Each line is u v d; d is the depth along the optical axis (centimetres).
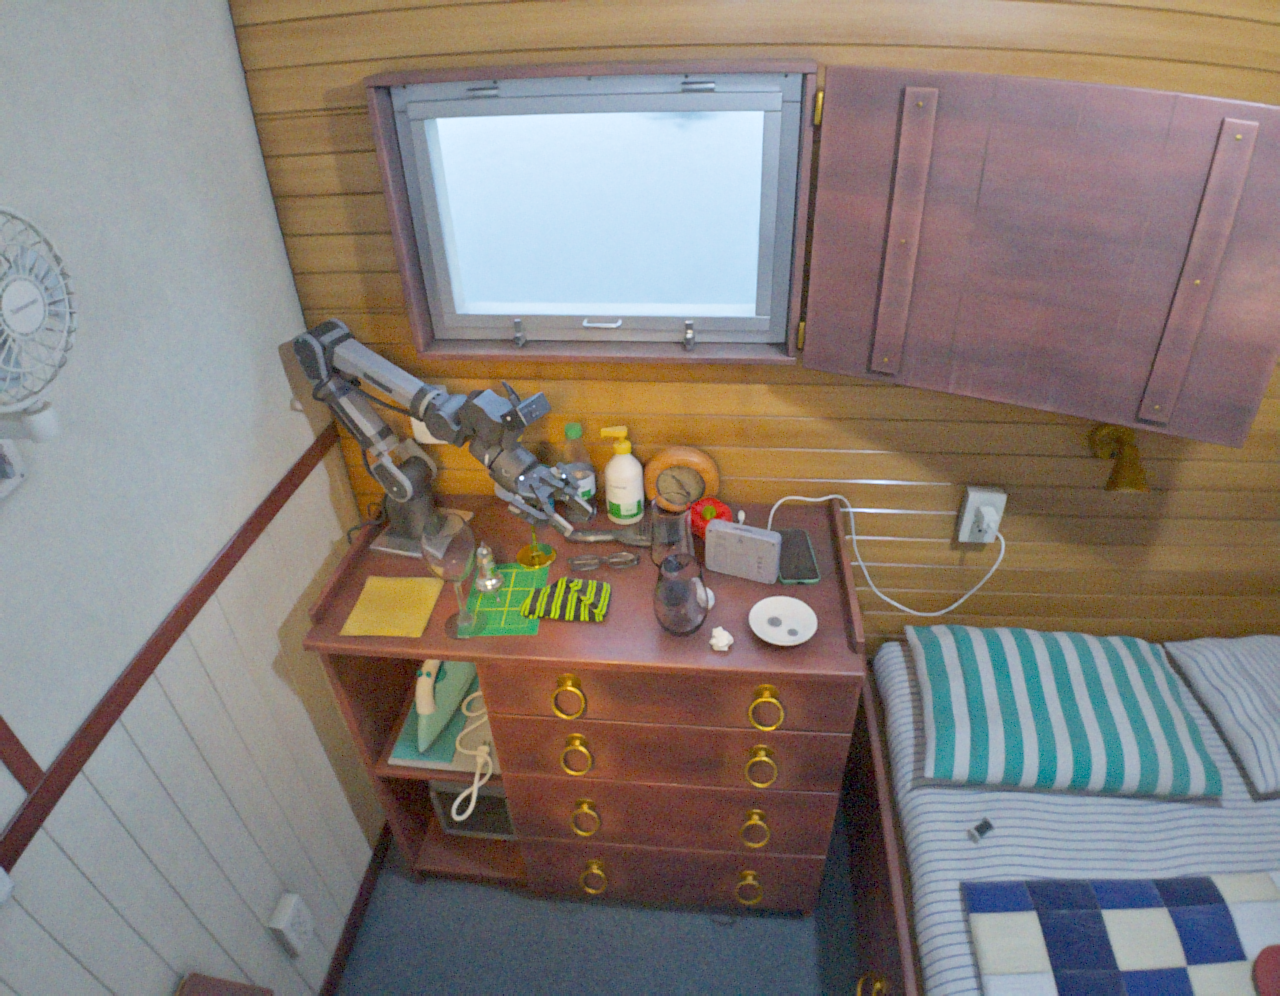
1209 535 148.4
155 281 101.2
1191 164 89.2
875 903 137.1
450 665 159.2
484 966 157.4
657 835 147.5
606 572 137.4
